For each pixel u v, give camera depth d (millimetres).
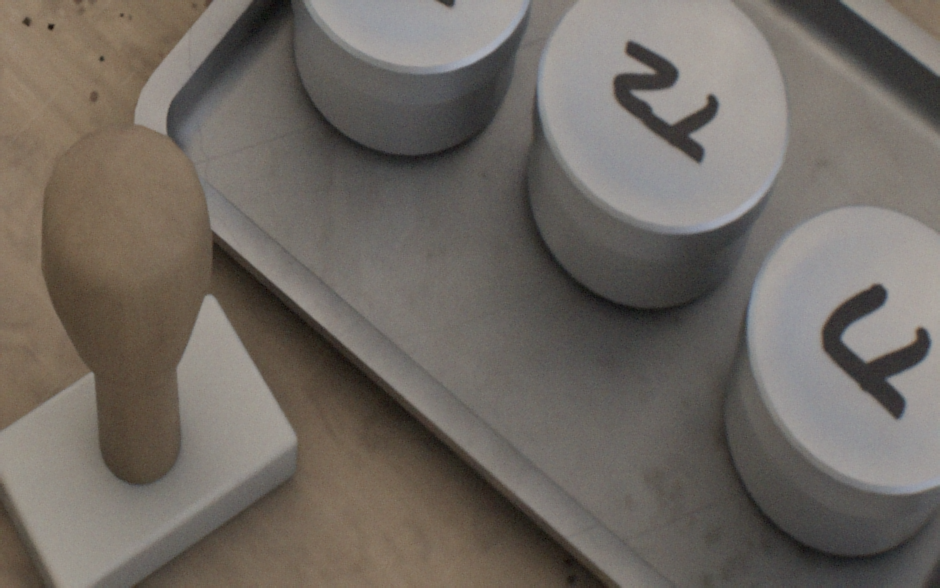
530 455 454
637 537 443
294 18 497
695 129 447
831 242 431
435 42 462
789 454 415
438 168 489
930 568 433
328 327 457
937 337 420
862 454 409
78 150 379
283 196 489
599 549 428
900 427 411
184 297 378
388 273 478
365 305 475
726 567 438
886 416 413
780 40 498
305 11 472
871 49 486
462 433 442
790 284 428
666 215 438
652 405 457
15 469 447
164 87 488
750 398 425
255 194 490
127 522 440
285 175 492
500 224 481
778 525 437
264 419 448
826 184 479
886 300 425
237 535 453
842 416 414
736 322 464
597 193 442
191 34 495
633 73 455
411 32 465
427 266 478
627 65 456
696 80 453
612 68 456
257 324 476
